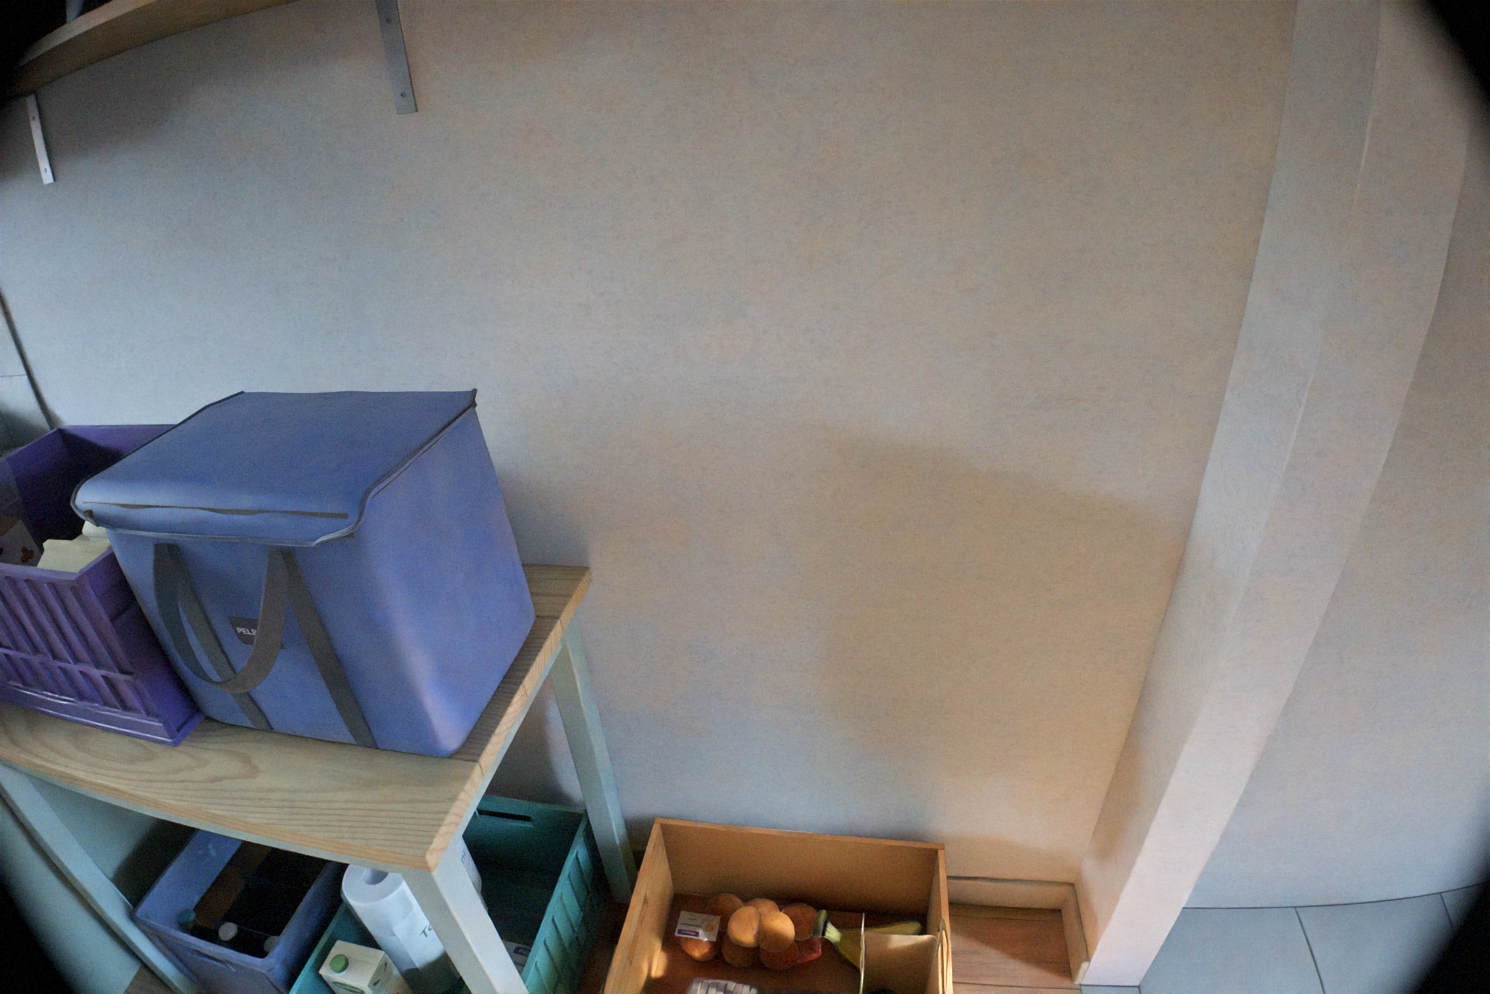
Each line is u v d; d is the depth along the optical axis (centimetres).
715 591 100.6
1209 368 75.0
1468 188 60.7
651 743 118.6
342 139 77.0
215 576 61.7
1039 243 71.8
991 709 103.6
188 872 112.3
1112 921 101.6
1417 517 78.8
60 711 74.9
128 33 64.0
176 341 94.1
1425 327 55.3
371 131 76.2
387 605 60.3
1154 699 92.6
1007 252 72.8
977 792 112.7
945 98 66.7
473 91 72.7
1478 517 77.2
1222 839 110.8
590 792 115.0
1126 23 60.8
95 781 68.3
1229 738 80.7
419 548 63.6
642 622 105.6
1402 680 90.4
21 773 86.3
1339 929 111.9
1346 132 52.1
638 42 68.3
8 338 98.1
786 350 81.7
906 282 75.9
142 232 86.4
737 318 80.7
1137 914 100.0
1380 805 102.6
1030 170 68.6
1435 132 47.8
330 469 58.8
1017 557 90.3
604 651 109.8
